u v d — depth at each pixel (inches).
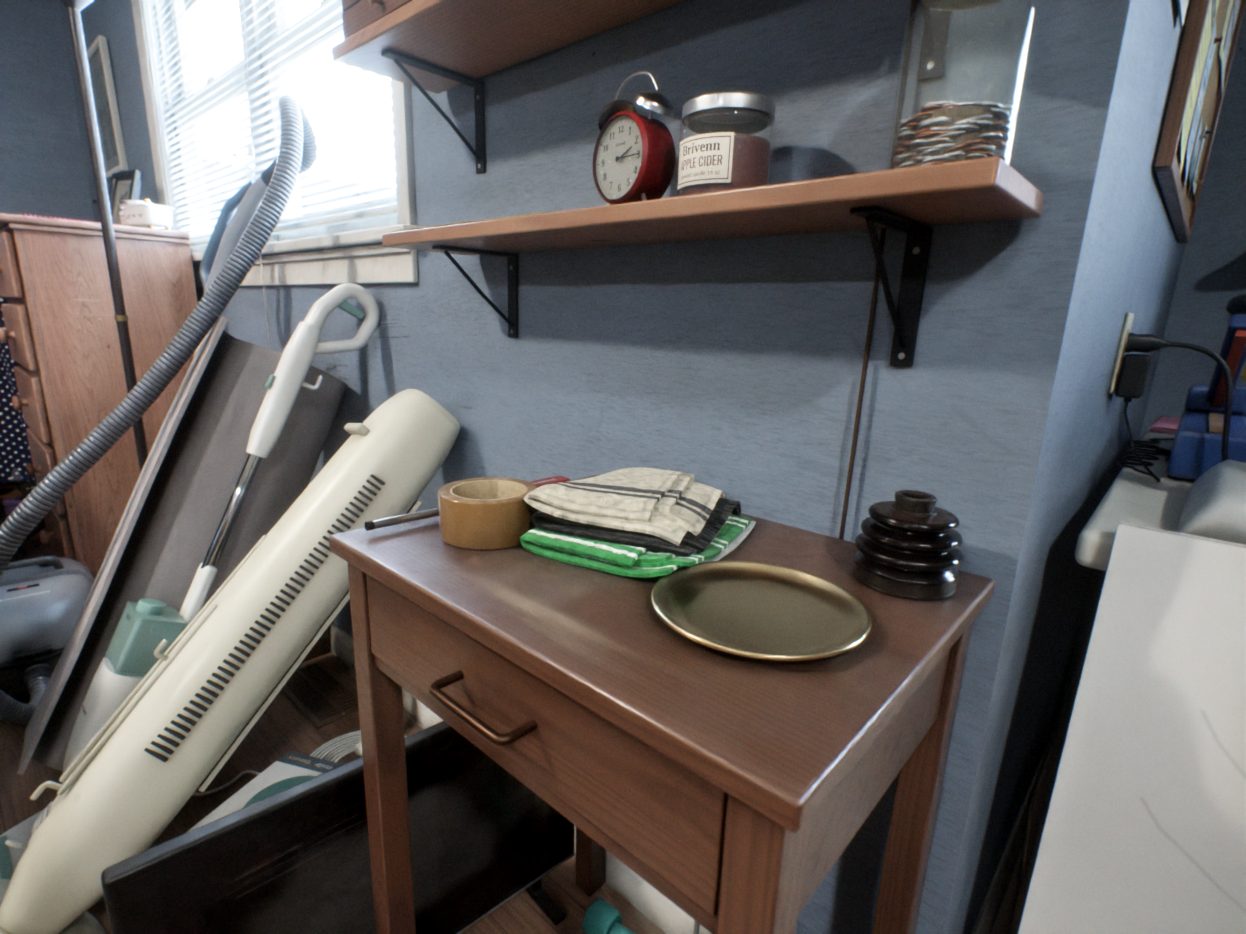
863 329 25.75
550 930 39.22
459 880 36.48
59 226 67.53
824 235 26.22
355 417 58.18
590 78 33.25
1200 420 39.88
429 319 47.25
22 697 60.41
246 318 73.09
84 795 33.43
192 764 35.76
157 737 34.68
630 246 33.23
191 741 35.56
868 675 16.67
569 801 18.16
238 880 27.73
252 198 56.99
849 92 24.67
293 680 64.49
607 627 18.79
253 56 61.63
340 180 54.65
